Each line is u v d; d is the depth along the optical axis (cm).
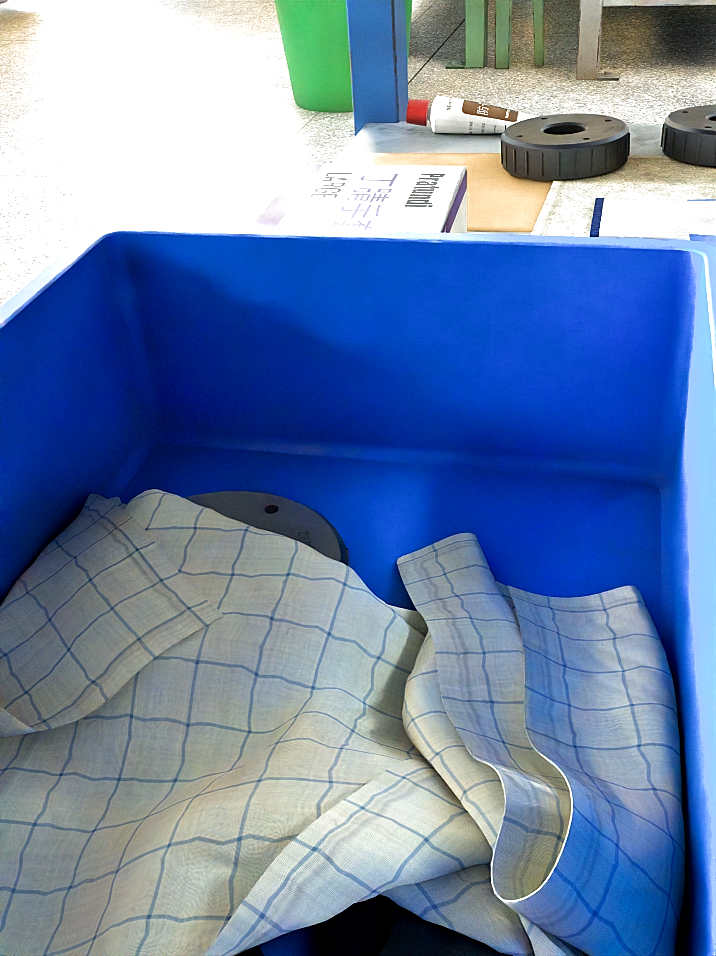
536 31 202.5
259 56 231.1
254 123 186.5
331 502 51.2
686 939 30.1
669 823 31.2
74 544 44.7
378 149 101.8
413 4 270.3
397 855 28.7
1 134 191.0
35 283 45.9
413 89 199.2
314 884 28.1
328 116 187.2
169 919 29.3
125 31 264.5
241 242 49.4
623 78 196.2
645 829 30.0
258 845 30.3
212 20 269.4
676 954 30.7
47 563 44.1
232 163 167.8
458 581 43.4
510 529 48.5
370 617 40.0
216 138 180.1
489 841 29.3
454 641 38.7
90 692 37.9
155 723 37.2
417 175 73.2
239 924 27.2
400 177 73.1
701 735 30.6
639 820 30.3
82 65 234.8
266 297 50.8
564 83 195.9
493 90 194.9
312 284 49.8
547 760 34.4
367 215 67.3
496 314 48.4
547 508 49.6
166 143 179.5
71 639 39.8
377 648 39.9
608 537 47.5
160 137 182.8
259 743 36.4
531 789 29.5
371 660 39.7
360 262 48.6
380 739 36.8
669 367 47.9
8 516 44.1
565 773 30.2
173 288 51.7
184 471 54.3
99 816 35.3
